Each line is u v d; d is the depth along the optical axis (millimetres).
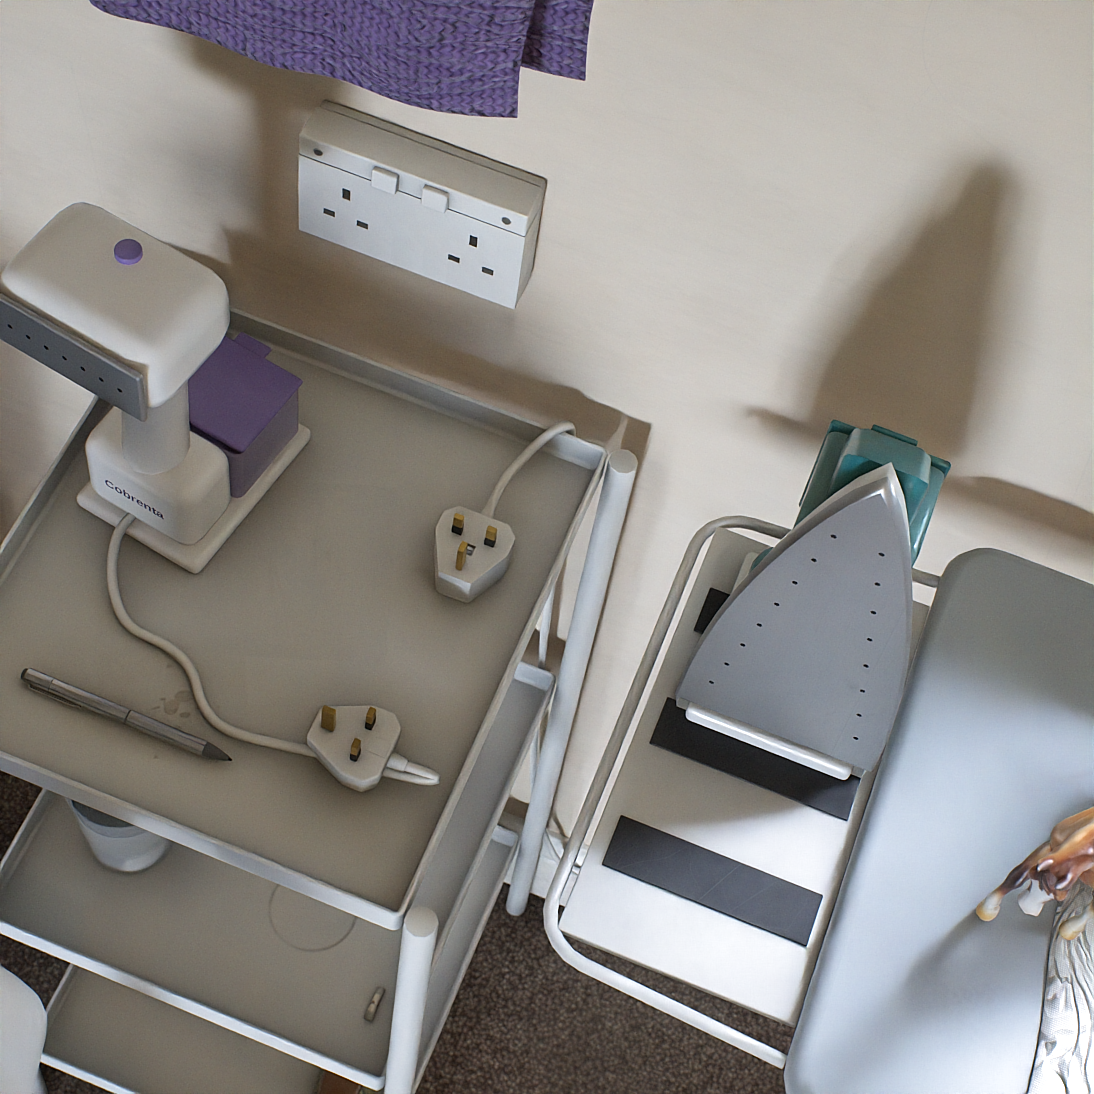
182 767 1197
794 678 1065
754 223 1152
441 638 1260
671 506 1410
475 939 1807
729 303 1215
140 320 1043
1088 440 1195
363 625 1259
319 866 1173
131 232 1075
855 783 1144
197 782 1193
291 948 1477
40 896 1478
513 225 1177
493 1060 1916
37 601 1244
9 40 1266
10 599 1243
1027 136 1027
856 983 1065
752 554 1200
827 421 1271
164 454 1202
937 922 1088
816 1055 1043
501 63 901
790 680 1068
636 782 1132
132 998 1769
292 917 1489
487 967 1963
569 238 1221
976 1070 1047
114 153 1320
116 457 1219
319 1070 1753
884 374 1215
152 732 1198
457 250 1214
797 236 1147
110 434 1224
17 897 1475
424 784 1191
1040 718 1160
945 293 1140
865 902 1090
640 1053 1934
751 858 1115
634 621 1552
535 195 1177
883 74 1030
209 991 1454
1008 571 1211
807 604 1003
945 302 1146
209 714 1209
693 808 1127
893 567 950
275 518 1293
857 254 1141
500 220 1178
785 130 1085
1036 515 1269
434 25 881
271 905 1492
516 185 1179
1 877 1471
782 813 1131
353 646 1250
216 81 1225
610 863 1103
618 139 1138
